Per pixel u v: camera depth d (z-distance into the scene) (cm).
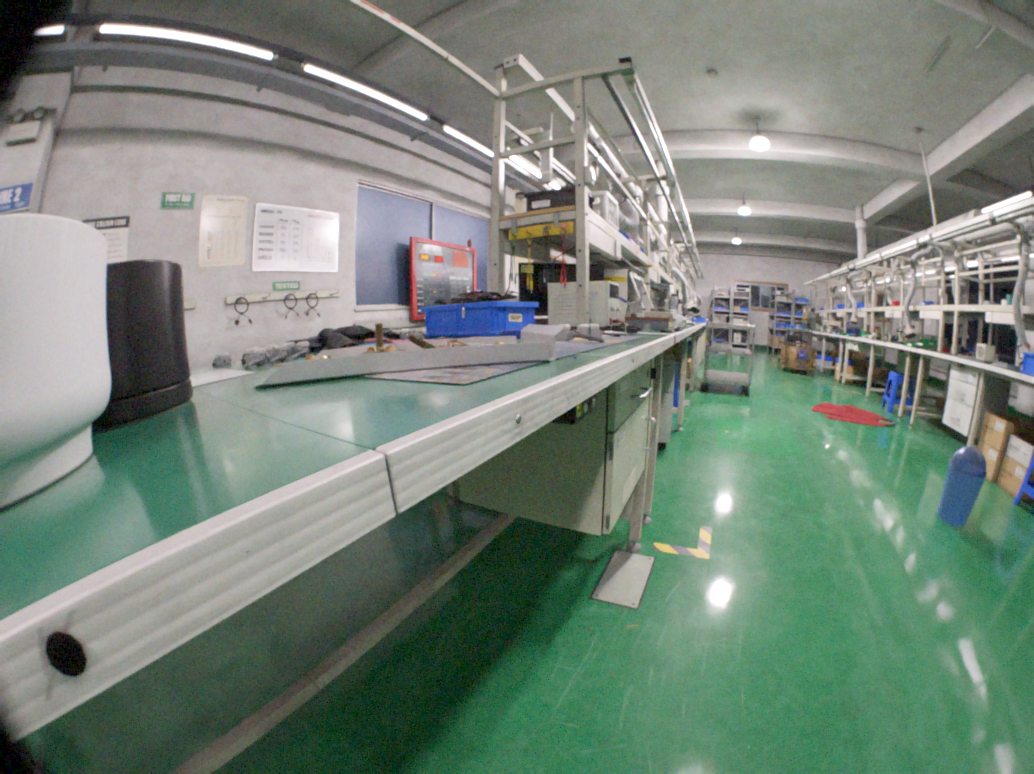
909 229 448.1
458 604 101.5
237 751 28.8
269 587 9.6
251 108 159.0
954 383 179.6
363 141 277.7
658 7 155.8
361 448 15.7
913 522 116.7
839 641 71.4
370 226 325.4
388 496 15.5
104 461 10.5
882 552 103.8
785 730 50.7
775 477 183.1
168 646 5.3
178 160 122.5
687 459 215.5
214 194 162.4
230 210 179.9
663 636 87.9
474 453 21.7
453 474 19.9
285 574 10.3
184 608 6.3
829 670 63.1
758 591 100.4
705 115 318.7
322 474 12.6
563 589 110.2
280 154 203.1
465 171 433.8
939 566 84.0
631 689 71.2
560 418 42.5
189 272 162.4
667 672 75.3
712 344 396.9
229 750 27.3
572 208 129.3
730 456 217.0
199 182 146.6
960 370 170.8
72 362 7.5
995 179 171.3
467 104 310.6
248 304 211.2
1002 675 28.3
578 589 110.1
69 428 7.5
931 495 134.8
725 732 54.8
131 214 103.5
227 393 30.7
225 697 47.0
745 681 67.9
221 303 193.7
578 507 83.7
